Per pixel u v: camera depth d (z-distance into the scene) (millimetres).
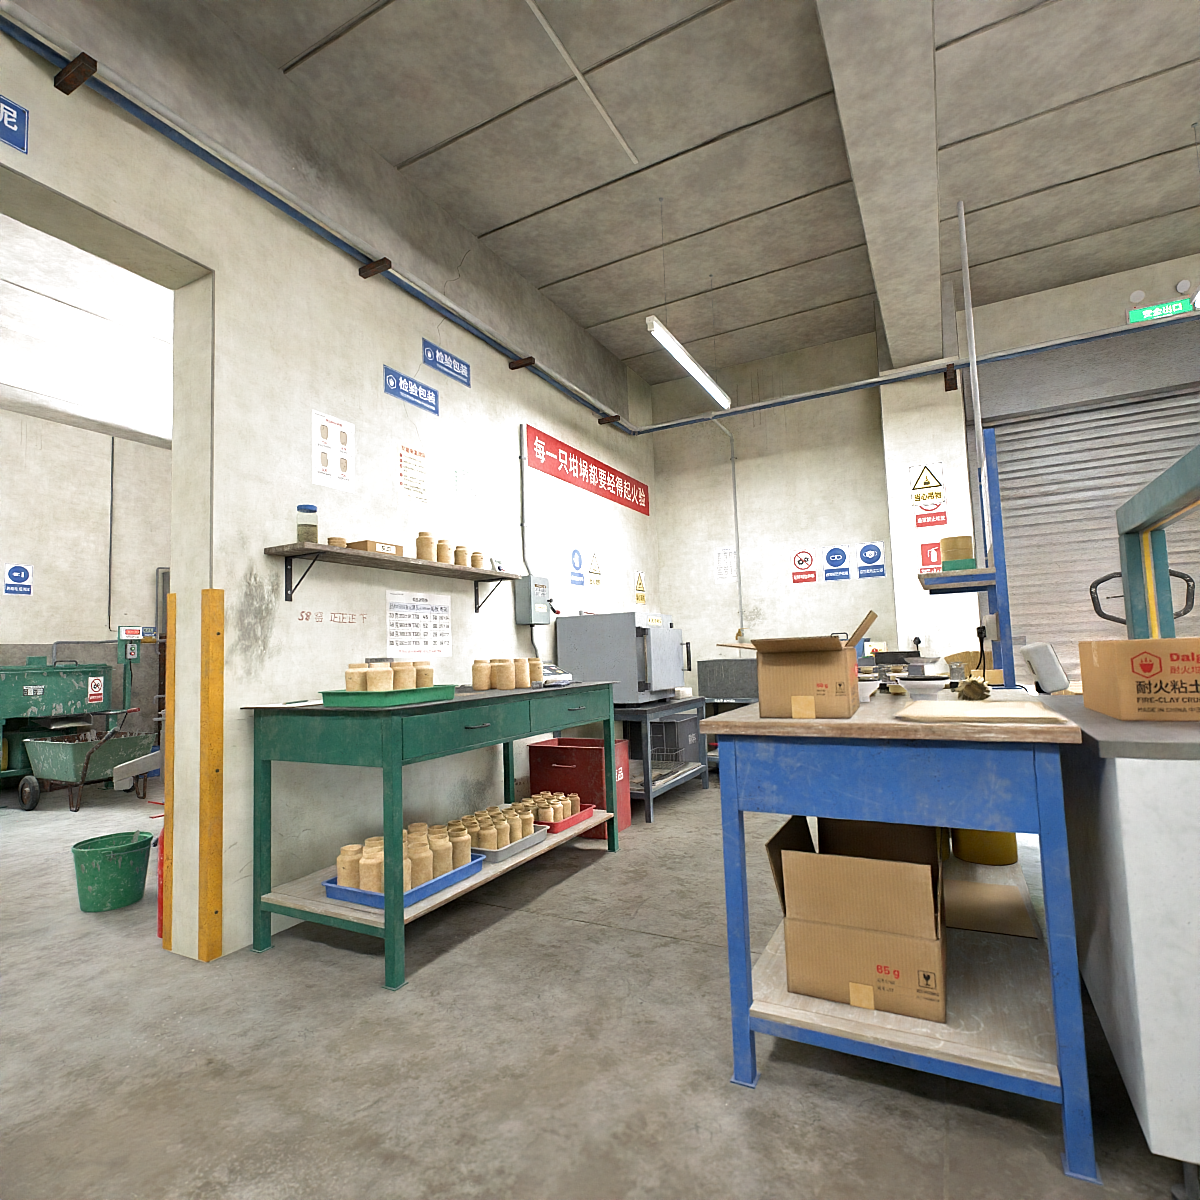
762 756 1437
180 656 2250
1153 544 1801
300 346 2567
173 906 2198
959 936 1736
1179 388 3956
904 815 1301
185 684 2229
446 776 3131
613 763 3163
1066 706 1680
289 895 2173
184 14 2243
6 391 4382
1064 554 4231
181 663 2245
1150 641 1343
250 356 2375
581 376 4614
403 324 3080
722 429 5142
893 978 1385
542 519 4038
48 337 4445
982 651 2333
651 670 3732
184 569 2264
